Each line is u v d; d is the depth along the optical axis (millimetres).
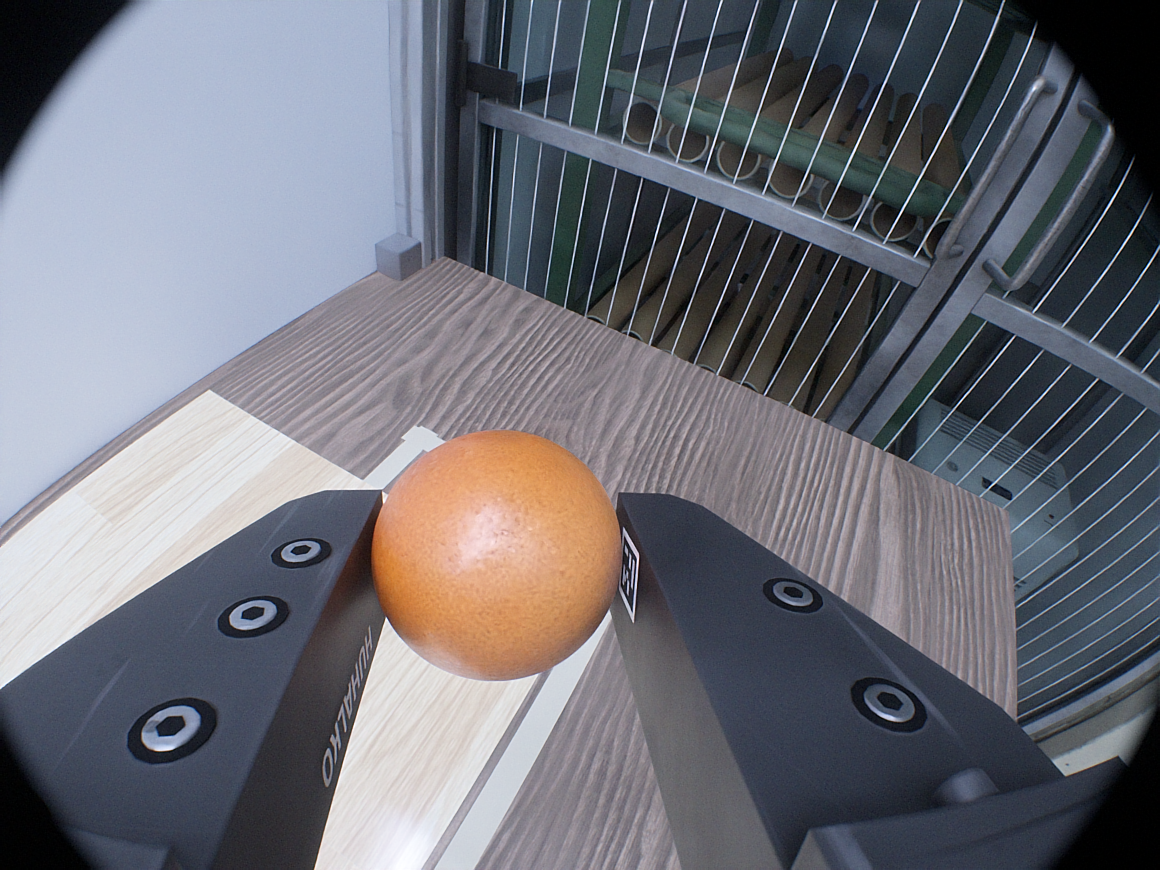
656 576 78
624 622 97
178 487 400
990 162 389
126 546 361
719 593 75
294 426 459
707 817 55
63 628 314
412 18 455
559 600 77
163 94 328
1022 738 52
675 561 82
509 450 84
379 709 324
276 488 414
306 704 59
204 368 475
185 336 442
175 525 379
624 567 97
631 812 308
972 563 476
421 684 338
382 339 550
